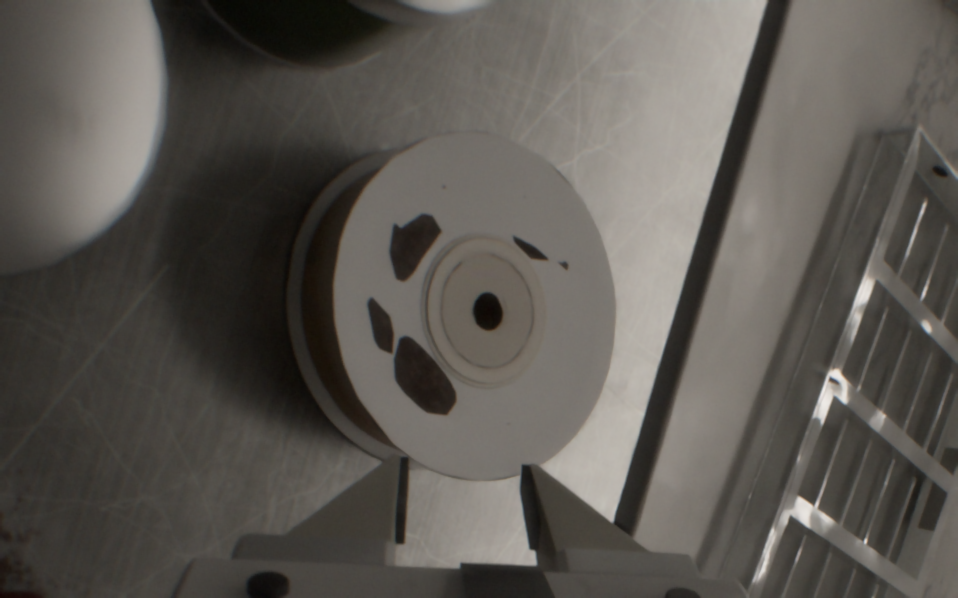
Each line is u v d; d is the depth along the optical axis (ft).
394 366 1.128
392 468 0.758
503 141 1.164
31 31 0.733
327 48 1.066
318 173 1.171
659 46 1.449
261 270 1.149
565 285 1.255
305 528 0.621
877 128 1.773
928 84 1.842
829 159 1.709
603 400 1.490
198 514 1.149
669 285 1.533
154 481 1.112
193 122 1.076
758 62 1.611
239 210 1.122
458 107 1.269
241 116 1.106
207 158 1.091
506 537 1.422
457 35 1.251
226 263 1.123
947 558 2.128
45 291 1.014
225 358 1.140
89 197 0.777
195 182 1.088
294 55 1.100
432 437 1.171
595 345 1.296
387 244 1.098
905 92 1.805
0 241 0.744
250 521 1.188
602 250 1.277
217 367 1.136
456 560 1.376
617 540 0.676
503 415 1.229
